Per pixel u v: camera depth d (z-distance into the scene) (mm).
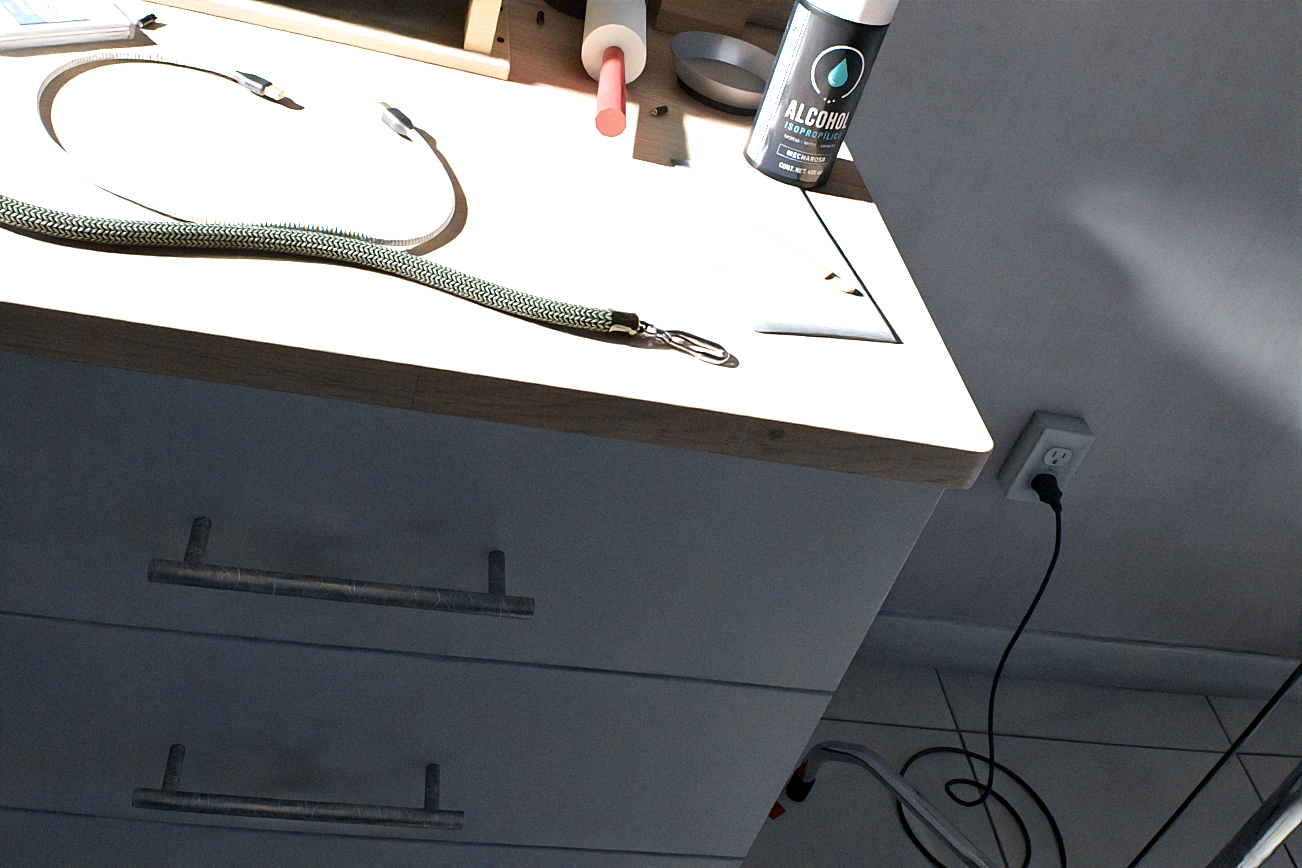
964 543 1653
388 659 768
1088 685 1847
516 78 907
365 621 746
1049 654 1793
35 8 757
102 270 598
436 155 782
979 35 1226
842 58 842
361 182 730
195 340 587
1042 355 1478
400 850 885
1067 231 1377
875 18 832
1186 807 1033
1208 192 1369
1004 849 1561
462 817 805
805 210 868
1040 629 1776
